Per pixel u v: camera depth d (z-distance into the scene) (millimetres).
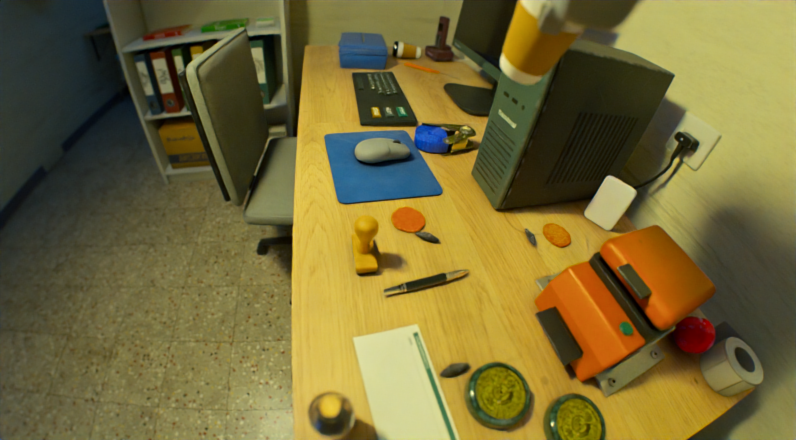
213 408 856
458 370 310
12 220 1364
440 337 348
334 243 450
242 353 1009
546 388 296
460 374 314
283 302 1176
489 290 398
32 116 1554
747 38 280
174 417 813
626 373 295
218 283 1215
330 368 317
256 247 1369
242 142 866
